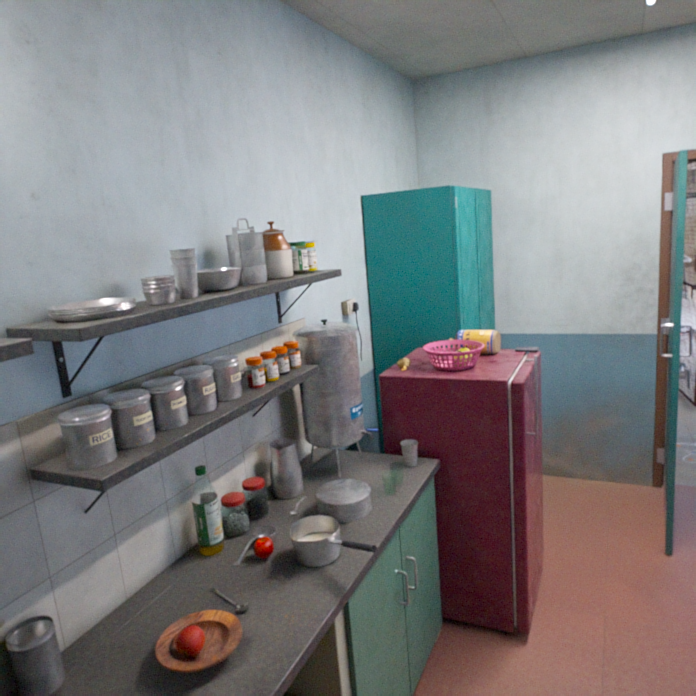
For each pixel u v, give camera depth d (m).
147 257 1.644
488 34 2.914
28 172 1.310
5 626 1.268
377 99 3.178
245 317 2.081
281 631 1.402
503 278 3.740
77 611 1.438
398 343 3.072
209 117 1.883
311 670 1.636
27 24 1.303
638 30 3.067
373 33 2.748
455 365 2.395
